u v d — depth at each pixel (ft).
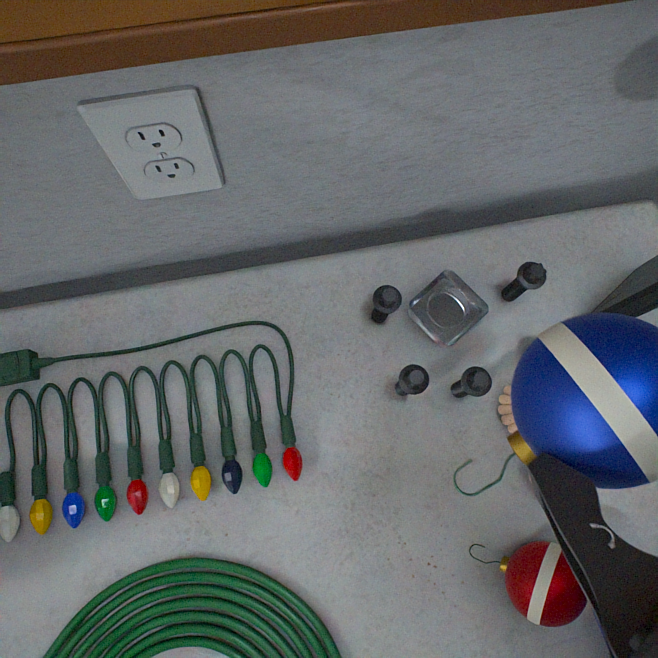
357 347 1.730
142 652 1.477
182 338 1.696
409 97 1.215
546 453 0.642
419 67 1.124
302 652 1.491
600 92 1.347
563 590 1.378
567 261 1.836
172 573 1.532
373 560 1.581
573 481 0.586
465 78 1.189
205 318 1.729
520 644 1.546
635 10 1.086
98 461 1.567
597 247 1.854
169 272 1.904
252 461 1.630
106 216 1.452
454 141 1.437
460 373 1.726
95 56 0.838
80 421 1.635
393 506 1.619
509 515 1.630
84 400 1.650
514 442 0.693
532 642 1.549
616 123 1.516
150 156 1.205
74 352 1.683
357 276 1.788
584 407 0.588
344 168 1.454
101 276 1.823
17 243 1.494
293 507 1.605
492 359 1.742
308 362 1.710
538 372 0.637
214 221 1.599
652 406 0.567
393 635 1.536
